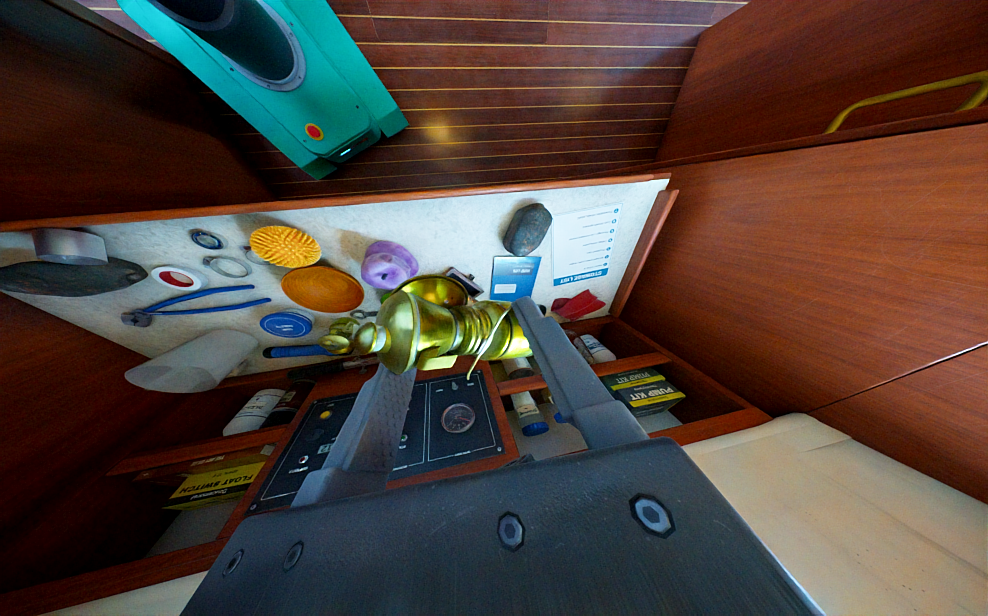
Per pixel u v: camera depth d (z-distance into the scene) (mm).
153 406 429
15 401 305
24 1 404
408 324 81
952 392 224
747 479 266
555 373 62
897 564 194
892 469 261
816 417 322
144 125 534
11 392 304
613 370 451
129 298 355
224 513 397
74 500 308
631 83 889
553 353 69
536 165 1027
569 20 742
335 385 468
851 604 177
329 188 933
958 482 233
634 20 771
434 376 471
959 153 194
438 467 308
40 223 251
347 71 651
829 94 609
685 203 417
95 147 444
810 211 280
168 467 360
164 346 429
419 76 763
